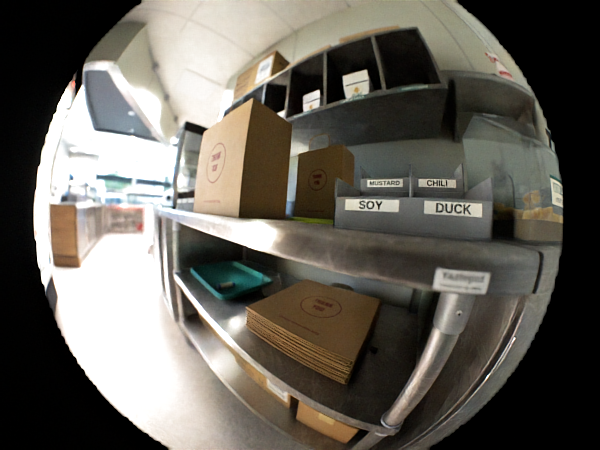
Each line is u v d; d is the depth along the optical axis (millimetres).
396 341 384
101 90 1315
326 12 838
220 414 379
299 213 641
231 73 1695
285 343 355
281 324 377
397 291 639
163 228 978
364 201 224
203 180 531
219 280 738
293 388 249
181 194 836
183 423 244
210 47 1196
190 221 425
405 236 178
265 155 444
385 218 206
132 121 2988
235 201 398
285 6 788
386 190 324
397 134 600
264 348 369
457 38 334
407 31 307
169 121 2328
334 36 841
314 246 178
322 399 219
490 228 122
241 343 375
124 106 2246
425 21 423
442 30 377
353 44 447
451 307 127
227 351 625
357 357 295
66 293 441
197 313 879
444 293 143
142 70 972
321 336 337
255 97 852
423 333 501
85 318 447
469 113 436
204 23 839
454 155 507
